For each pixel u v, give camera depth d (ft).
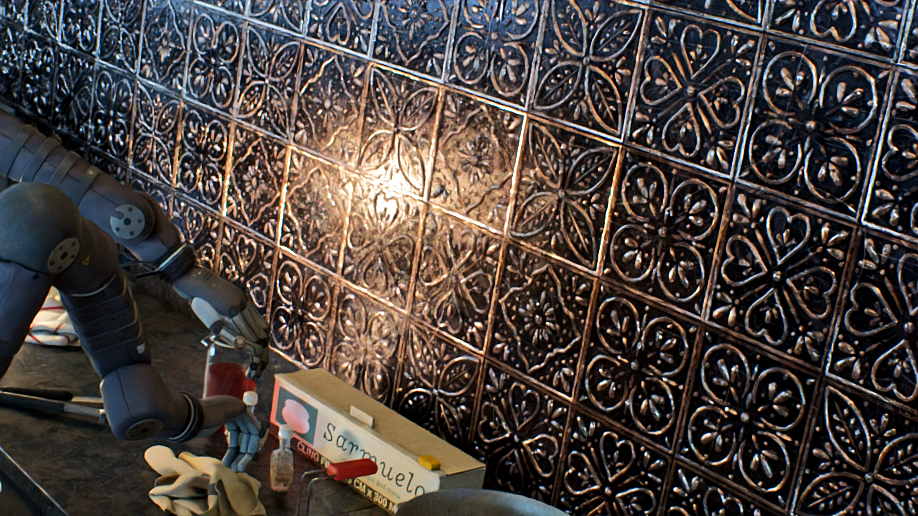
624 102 6.715
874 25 5.663
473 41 7.488
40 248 4.359
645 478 6.764
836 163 5.837
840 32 5.787
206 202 9.632
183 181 9.843
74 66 11.016
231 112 9.310
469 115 7.533
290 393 7.984
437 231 7.809
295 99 8.741
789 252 6.045
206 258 9.657
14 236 4.336
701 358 6.459
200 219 9.700
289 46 8.770
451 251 7.715
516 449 7.430
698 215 6.422
